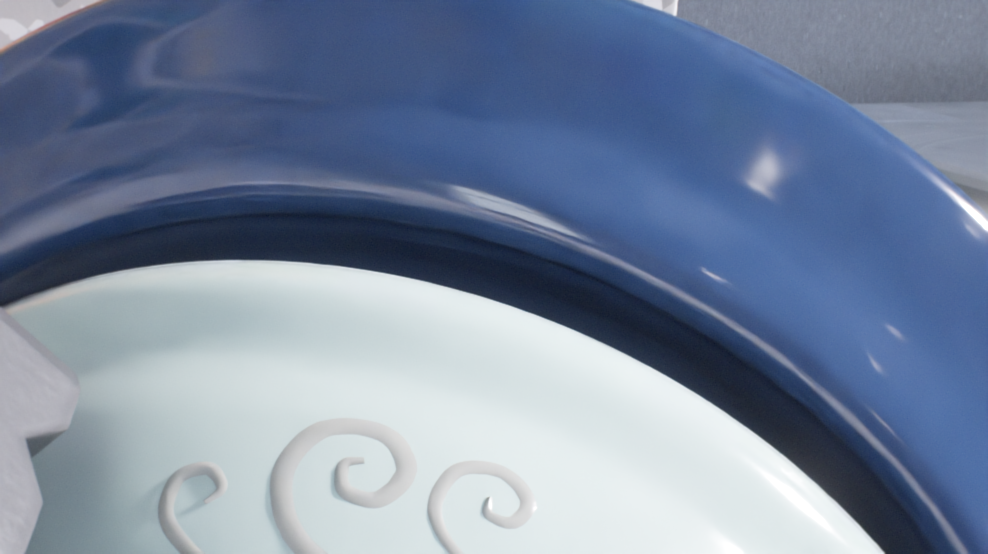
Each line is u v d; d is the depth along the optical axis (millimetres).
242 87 99
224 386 86
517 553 81
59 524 83
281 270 91
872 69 1366
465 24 98
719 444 88
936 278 98
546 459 85
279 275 90
